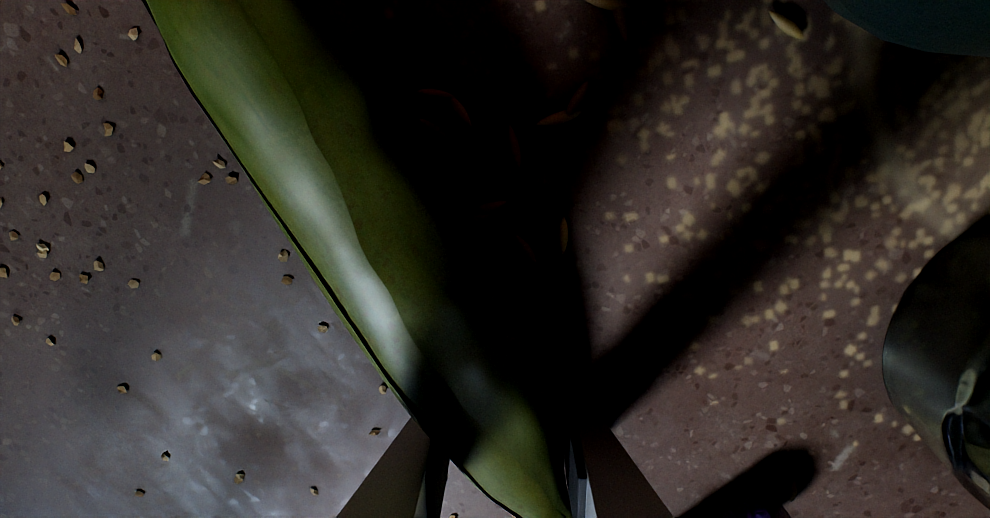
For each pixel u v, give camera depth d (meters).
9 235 0.156
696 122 0.136
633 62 0.131
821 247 0.146
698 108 0.134
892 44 0.127
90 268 0.158
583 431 0.151
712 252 0.148
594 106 0.135
